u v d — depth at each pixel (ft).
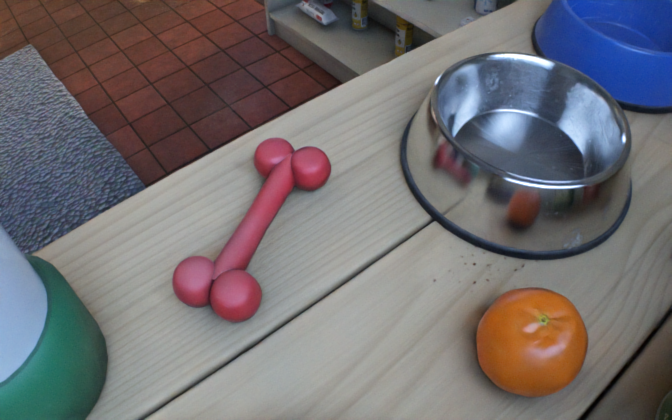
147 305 1.143
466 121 1.450
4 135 5.635
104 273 1.198
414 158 1.309
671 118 1.496
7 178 5.185
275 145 1.291
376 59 5.709
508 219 1.148
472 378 1.018
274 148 1.289
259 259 1.214
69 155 5.344
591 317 1.088
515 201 1.123
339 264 1.199
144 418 1.003
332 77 6.065
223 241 1.249
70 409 0.906
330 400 1.001
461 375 1.023
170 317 1.123
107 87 6.141
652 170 1.358
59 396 0.867
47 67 6.422
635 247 1.198
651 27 1.715
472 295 1.137
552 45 1.621
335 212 1.294
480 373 1.023
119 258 1.224
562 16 1.577
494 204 1.147
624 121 1.217
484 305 1.120
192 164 1.413
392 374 1.031
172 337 1.093
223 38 6.685
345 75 5.859
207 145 5.421
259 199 1.214
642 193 1.306
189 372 1.043
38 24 7.314
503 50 1.717
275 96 5.873
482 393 0.997
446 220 1.235
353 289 1.157
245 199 1.329
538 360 0.878
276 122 1.508
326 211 1.297
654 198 1.294
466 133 1.420
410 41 5.574
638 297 1.112
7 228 4.751
